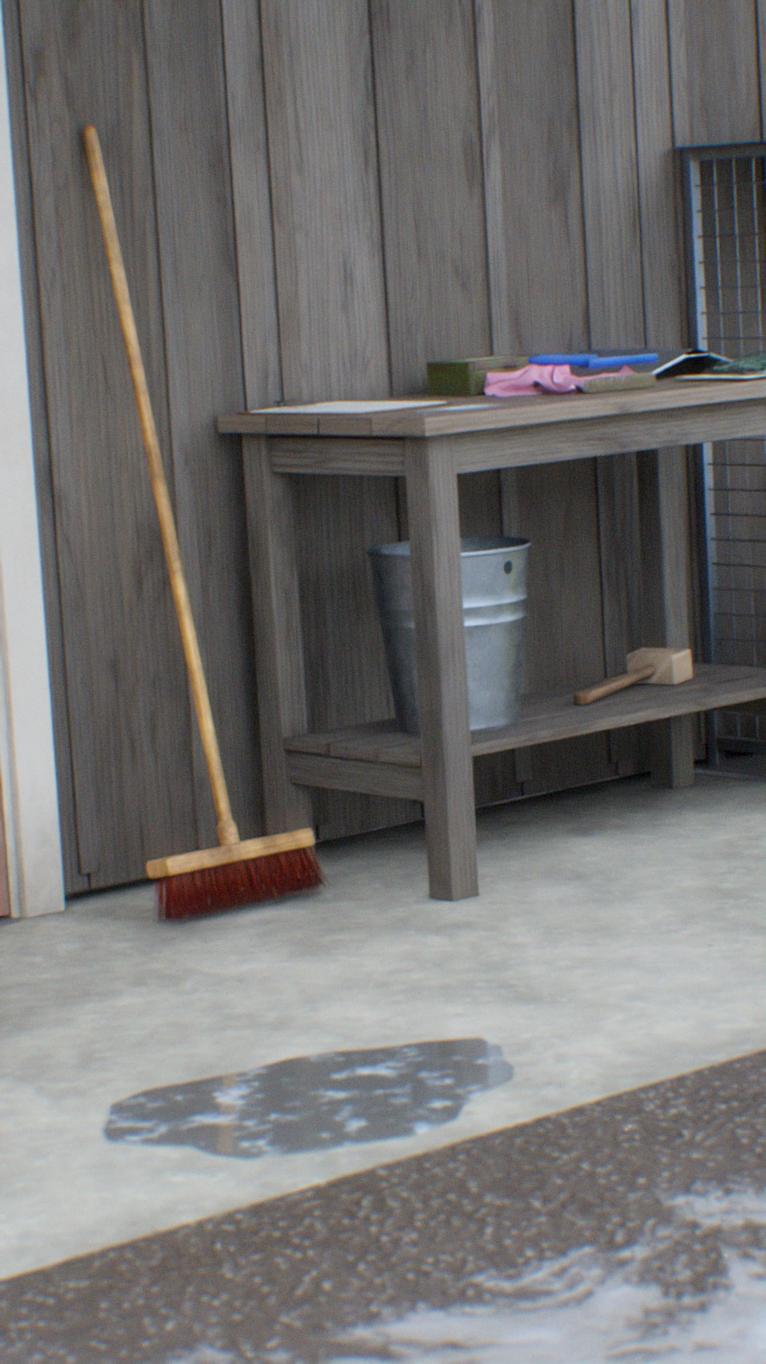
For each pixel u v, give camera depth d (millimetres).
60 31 5559
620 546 6507
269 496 5769
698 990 4830
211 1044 4676
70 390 5622
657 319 6532
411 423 5416
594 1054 4501
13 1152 4183
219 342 5823
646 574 6457
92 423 5656
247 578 5900
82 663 5668
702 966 4979
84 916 5598
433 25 6099
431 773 5541
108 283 5658
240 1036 4712
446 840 5535
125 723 5745
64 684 5654
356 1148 4114
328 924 5425
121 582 5719
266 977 5070
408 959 5138
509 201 6252
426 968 5070
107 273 5656
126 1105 4365
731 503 6706
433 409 5609
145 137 5689
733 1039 4538
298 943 5295
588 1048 4535
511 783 6357
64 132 5578
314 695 6011
